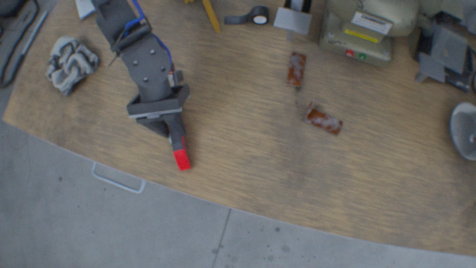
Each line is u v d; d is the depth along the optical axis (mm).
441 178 549
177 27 670
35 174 1534
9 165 1559
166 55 391
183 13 679
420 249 516
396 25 476
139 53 376
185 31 665
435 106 590
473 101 587
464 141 561
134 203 1468
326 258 1351
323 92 611
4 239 1434
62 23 707
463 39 632
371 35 558
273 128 598
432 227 524
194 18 673
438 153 563
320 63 628
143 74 390
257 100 614
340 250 1356
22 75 675
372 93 605
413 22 467
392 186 555
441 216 528
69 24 703
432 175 553
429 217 531
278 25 515
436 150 565
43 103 646
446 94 596
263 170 579
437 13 457
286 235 1392
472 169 546
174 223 1434
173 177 584
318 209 554
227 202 567
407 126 583
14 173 1543
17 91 664
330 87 613
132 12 401
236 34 656
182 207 1452
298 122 598
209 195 572
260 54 640
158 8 689
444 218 526
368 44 580
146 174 589
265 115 605
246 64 635
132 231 1432
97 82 647
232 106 614
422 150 568
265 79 625
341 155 577
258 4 674
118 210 1462
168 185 581
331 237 1375
